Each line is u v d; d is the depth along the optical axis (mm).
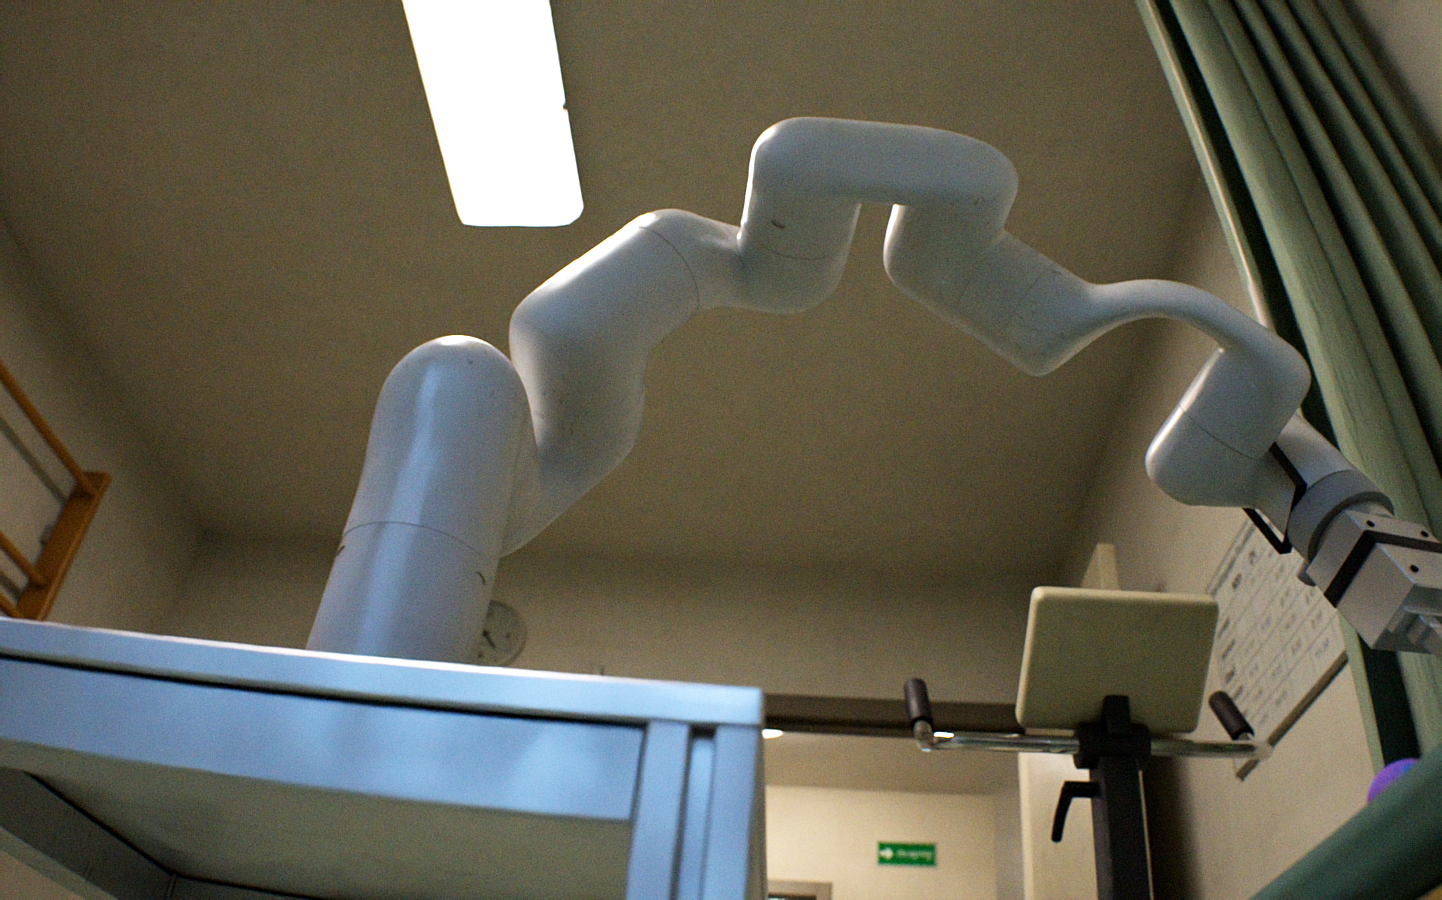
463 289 2881
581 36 2246
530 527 763
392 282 2876
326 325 3028
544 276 2824
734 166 2501
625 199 2602
